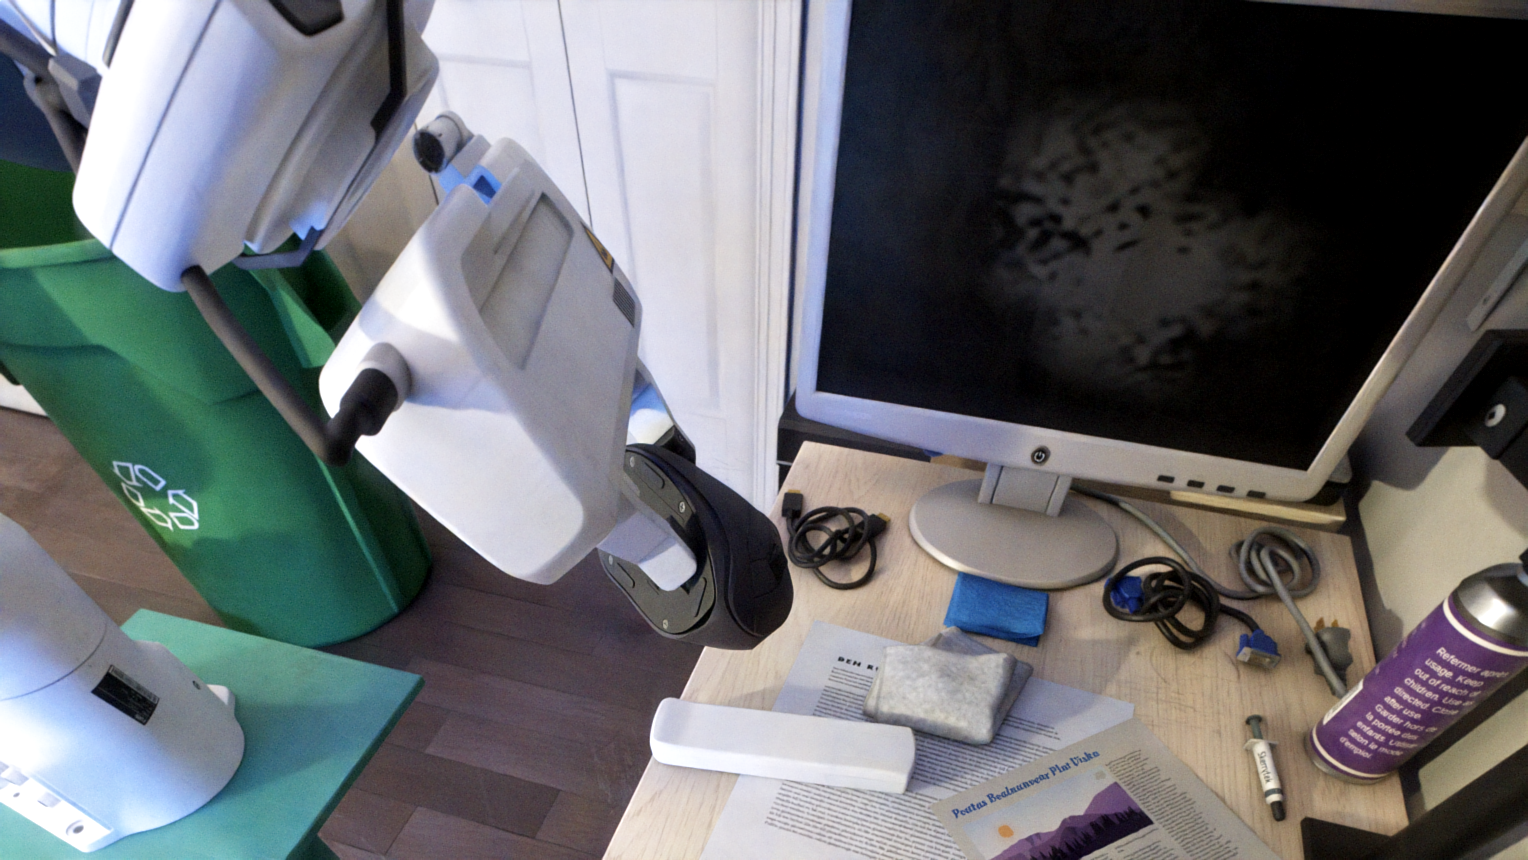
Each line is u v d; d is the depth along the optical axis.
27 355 1.137
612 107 1.330
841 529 0.739
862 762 0.545
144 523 1.434
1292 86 0.452
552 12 1.247
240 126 0.143
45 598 0.475
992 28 0.471
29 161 0.227
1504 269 0.634
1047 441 0.645
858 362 0.644
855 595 0.686
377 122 0.183
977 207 0.541
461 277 0.169
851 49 0.497
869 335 0.626
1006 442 0.656
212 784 0.613
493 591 1.800
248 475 1.340
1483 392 0.424
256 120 0.144
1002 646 0.651
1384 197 0.476
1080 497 0.769
